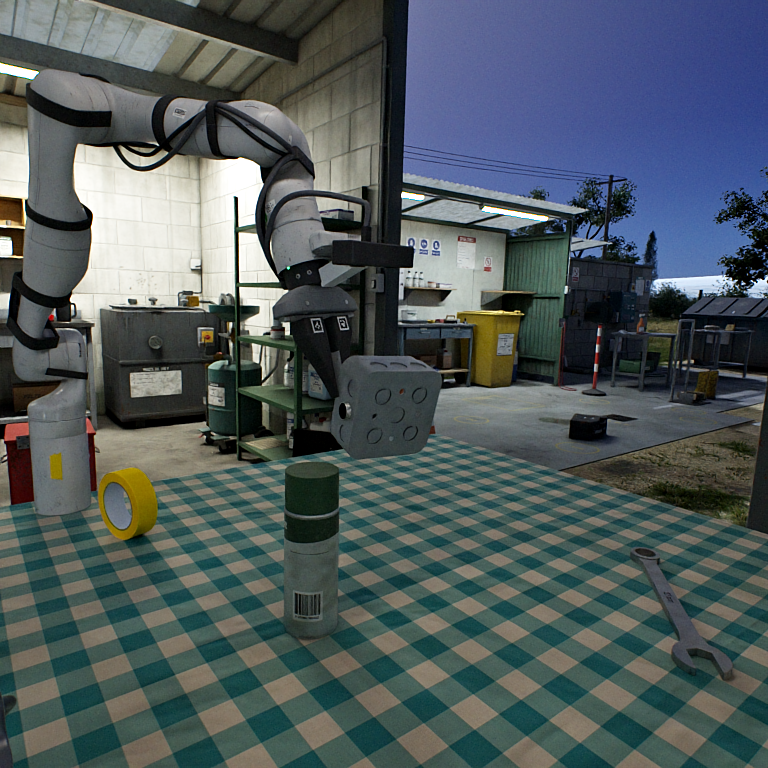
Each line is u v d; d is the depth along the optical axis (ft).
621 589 2.609
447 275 25.572
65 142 2.504
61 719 1.722
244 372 13.381
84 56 12.726
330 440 10.240
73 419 3.257
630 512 3.582
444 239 25.146
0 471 11.651
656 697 1.896
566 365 31.529
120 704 1.792
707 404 22.140
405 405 2.327
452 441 5.247
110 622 2.232
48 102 2.415
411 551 2.938
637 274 35.149
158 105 2.369
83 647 2.071
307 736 1.684
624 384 27.036
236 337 12.472
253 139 2.187
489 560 2.862
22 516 3.240
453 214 24.076
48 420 3.173
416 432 2.431
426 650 2.113
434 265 25.021
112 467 12.130
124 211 16.719
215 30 11.236
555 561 2.872
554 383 25.835
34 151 2.562
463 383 25.819
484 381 24.690
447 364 24.700
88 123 2.508
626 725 1.766
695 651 2.125
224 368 13.308
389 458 4.630
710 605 2.492
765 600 2.549
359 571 2.707
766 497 4.996
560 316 25.308
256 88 14.104
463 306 26.463
